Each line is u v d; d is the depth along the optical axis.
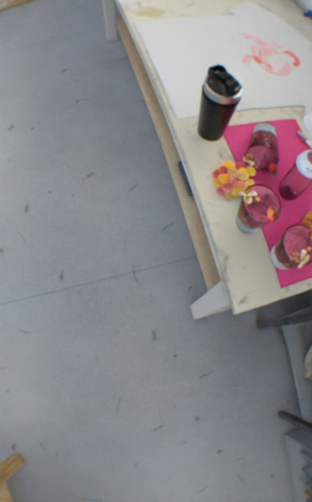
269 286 0.703
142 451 1.346
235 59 0.893
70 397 1.419
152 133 1.795
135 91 1.888
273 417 1.377
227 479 1.291
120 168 1.733
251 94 0.849
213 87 0.609
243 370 1.449
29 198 1.692
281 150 0.798
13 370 1.450
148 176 1.718
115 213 1.662
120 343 1.491
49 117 1.842
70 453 1.339
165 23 0.949
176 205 1.672
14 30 2.154
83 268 1.588
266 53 0.909
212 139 0.791
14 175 1.734
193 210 1.493
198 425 1.380
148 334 1.502
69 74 1.947
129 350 1.482
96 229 1.640
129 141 1.780
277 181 0.772
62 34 2.093
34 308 1.535
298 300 1.535
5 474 1.086
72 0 2.264
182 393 1.425
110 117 1.830
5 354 1.471
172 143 1.592
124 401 1.416
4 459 1.313
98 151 1.764
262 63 0.892
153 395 1.424
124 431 1.375
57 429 1.373
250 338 1.490
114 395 1.424
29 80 1.946
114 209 1.668
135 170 1.728
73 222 1.652
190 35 0.927
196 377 1.445
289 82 0.871
